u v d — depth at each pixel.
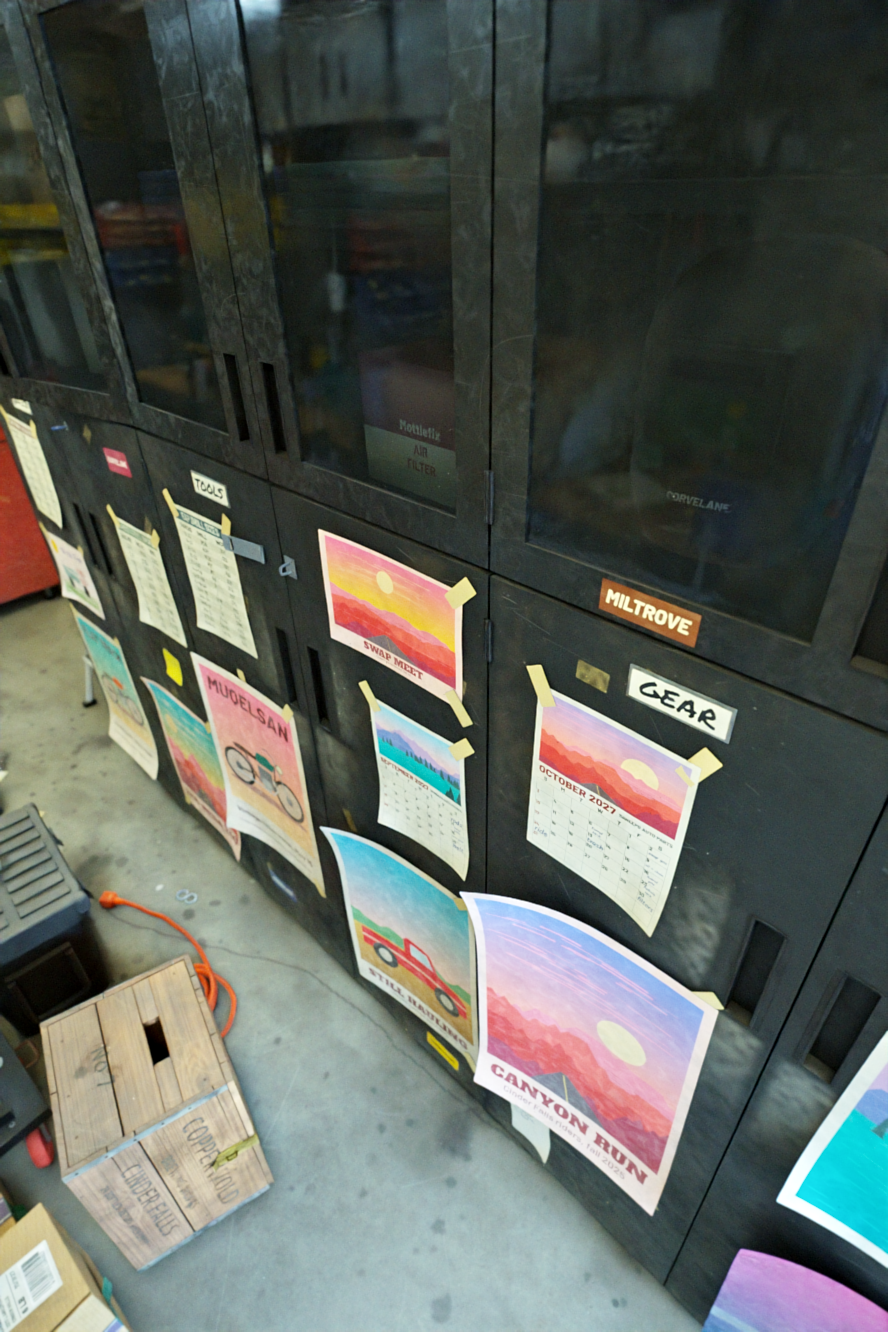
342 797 1.422
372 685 1.145
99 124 1.126
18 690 3.112
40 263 1.585
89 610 2.172
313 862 1.705
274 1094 1.713
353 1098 1.702
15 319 1.564
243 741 1.669
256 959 2.012
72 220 1.181
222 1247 1.467
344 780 1.380
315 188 0.872
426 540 0.892
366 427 0.996
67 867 1.792
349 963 1.852
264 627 1.339
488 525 0.804
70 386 1.428
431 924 1.374
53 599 3.797
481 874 1.158
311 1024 1.854
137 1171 1.269
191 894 2.195
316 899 1.817
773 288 0.638
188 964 1.486
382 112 1.246
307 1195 1.540
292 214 0.916
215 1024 1.527
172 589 1.595
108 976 1.972
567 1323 1.361
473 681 0.949
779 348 0.635
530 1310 1.378
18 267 1.695
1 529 3.464
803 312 0.627
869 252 0.663
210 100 0.827
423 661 1.008
